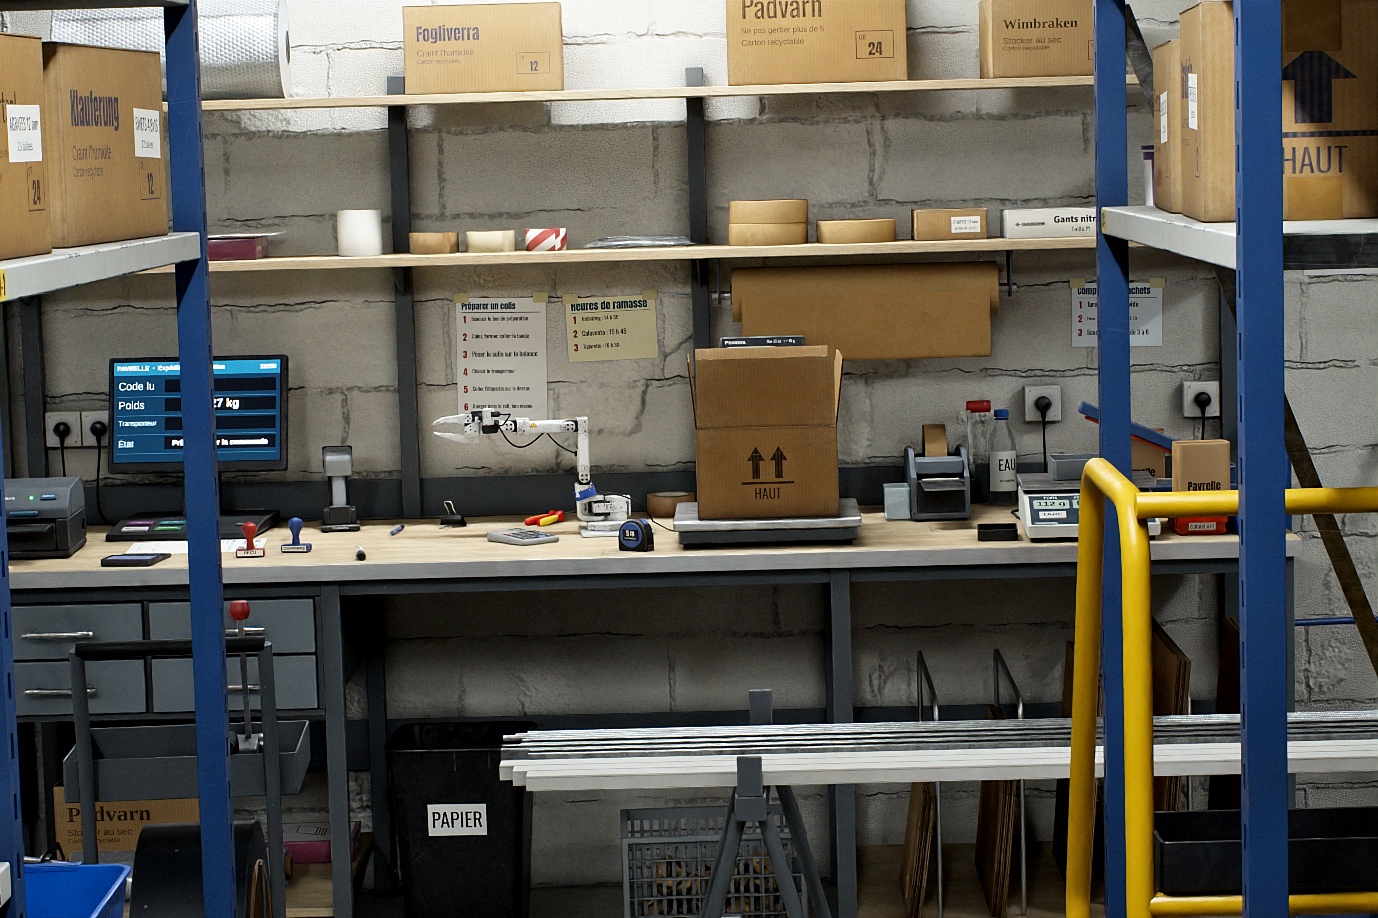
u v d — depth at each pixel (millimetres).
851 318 6971
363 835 7311
